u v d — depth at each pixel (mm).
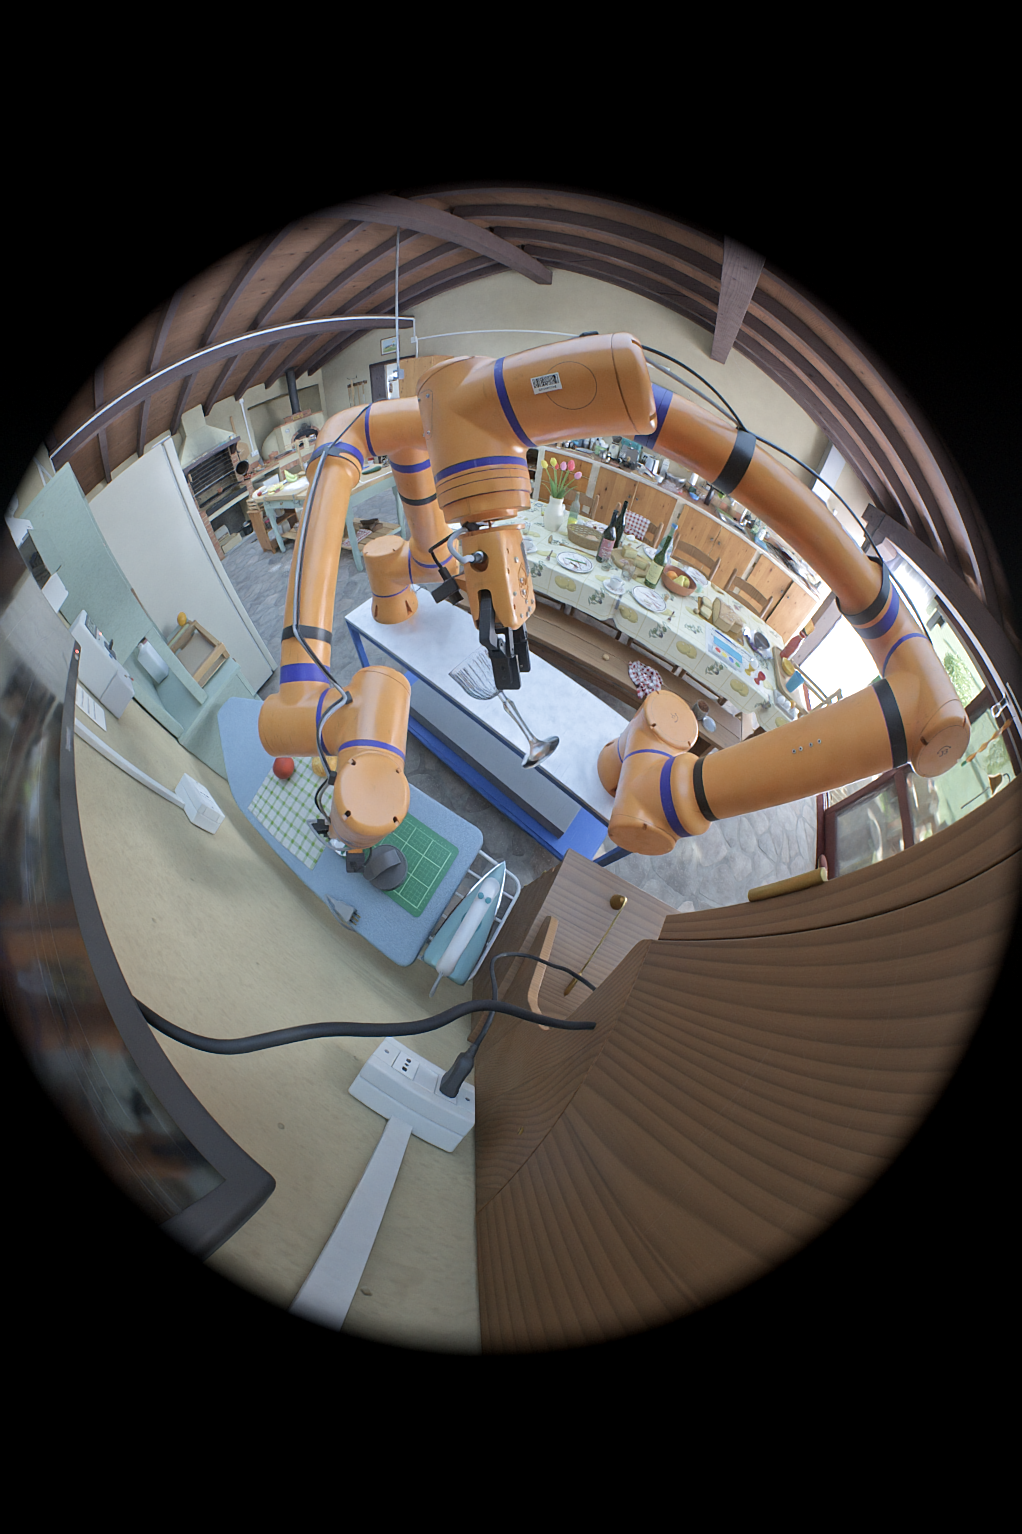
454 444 194
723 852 1586
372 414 327
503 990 535
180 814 404
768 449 1298
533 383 134
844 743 231
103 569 234
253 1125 79
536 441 195
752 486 183
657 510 2282
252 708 815
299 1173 66
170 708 779
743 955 101
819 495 1167
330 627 429
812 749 280
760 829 1659
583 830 1387
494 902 611
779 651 1294
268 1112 101
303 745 404
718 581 2442
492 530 253
